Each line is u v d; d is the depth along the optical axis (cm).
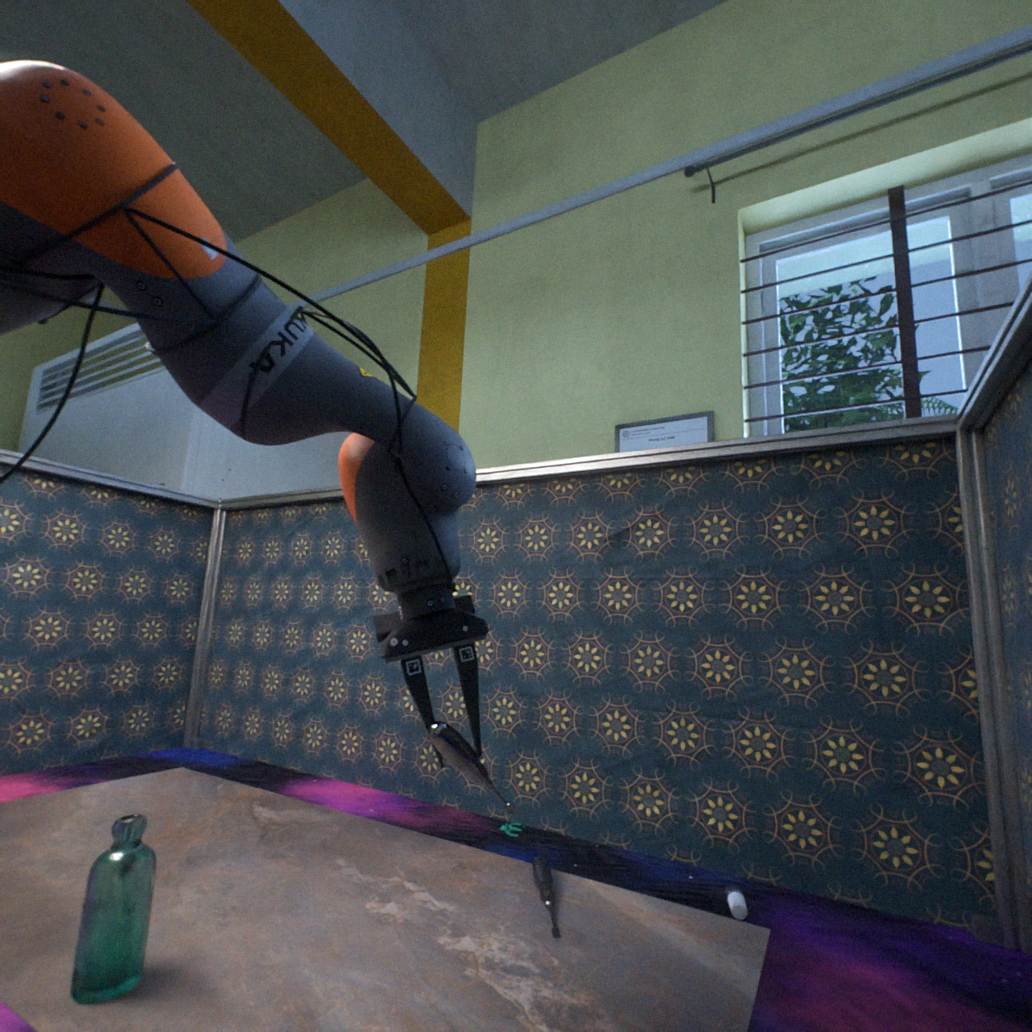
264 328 52.2
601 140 229.0
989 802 79.8
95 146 41.1
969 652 84.4
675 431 191.9
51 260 46.0
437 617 62.5
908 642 88.2
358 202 302.9
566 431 215.0
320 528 158.1
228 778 137.7
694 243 201.2
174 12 223.0
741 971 67.4
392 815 116.6
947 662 85.4
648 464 111.5
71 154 40.4
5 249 45.4
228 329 50.2
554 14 217.6
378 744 135.7
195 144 285.4
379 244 288.4
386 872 89.7
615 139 225.6
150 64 244.6
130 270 45.1
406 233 279.4
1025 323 57.6
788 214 196.2
